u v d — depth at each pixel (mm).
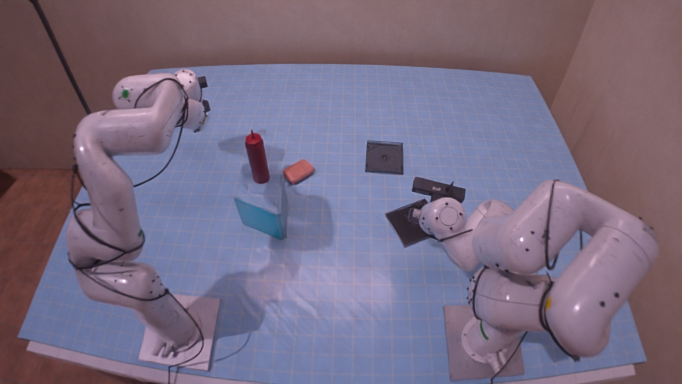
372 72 1597
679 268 922
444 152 1294
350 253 1047
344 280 995
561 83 1710
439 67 1711
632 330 860
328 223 1110
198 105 902
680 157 938
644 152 1114
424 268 1015
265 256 1040
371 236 1082
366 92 1506
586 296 351
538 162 1268
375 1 1475
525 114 1437
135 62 1719
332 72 1597
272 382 823
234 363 849
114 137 581
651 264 350
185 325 826
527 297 521
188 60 1720
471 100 1483
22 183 2307
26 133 2109
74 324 881
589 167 1484
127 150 600
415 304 950
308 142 1323
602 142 1382
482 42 1587
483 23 1512
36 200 2206
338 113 1422
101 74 1767
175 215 1125
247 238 1076
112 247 576
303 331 906
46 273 975
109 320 899
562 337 361
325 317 930
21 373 1481
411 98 1483
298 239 1075
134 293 633
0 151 2257
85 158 548
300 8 1512
